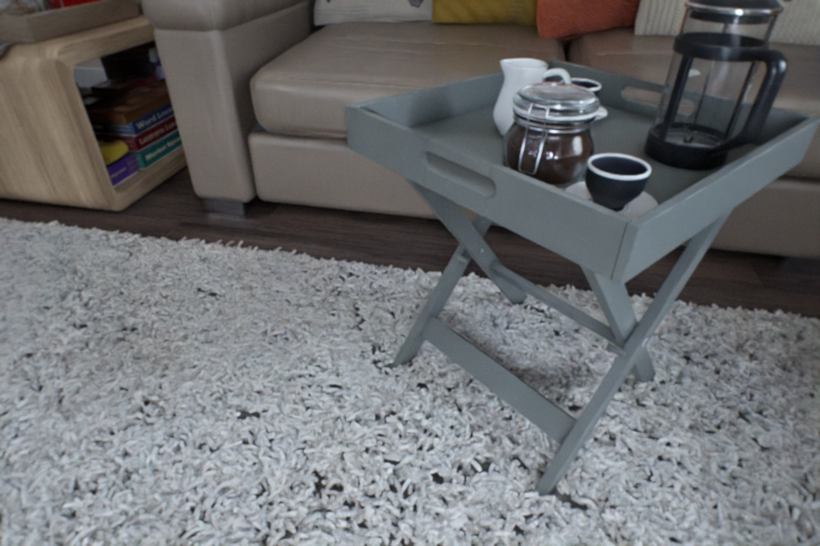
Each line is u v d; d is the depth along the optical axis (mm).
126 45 1412
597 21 1454
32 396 895
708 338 1034
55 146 1336
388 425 842
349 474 768
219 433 831
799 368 957
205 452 797
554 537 692
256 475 768
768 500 739
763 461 798
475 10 1491
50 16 1282
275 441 814
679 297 1170
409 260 1289
